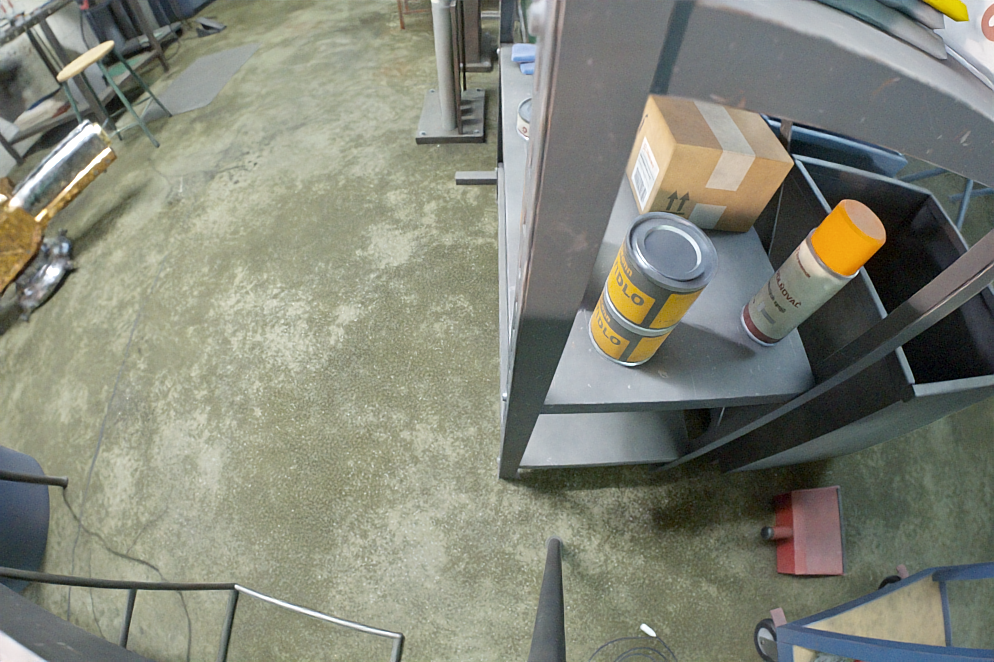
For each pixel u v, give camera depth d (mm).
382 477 848
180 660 596
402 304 1072
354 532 785
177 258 1160
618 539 787
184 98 1769
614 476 856
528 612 714
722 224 517
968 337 493
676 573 745
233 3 2865
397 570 750
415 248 1169
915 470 820
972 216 1495
